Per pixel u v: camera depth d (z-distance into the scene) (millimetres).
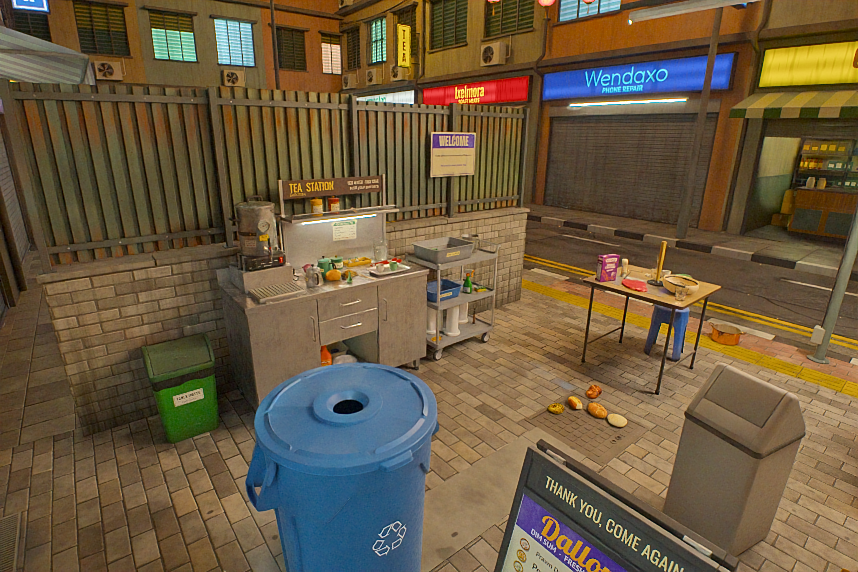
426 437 1562
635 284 3440
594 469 2580
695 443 2035
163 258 2837
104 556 1992
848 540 2070
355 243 3637
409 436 1532
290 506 1524
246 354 2812
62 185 2510
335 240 3516
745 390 1920
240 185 3152
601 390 3337
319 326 2955
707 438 1977
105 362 2779
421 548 1887
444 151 4114
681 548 998
